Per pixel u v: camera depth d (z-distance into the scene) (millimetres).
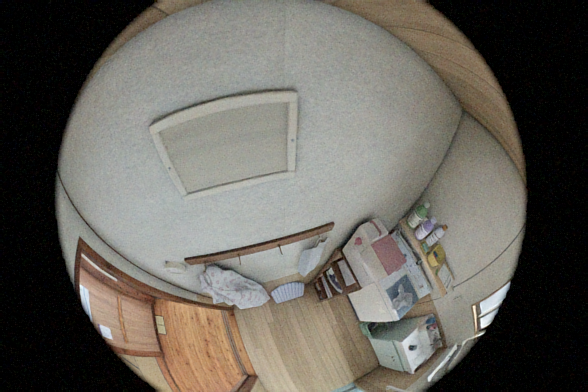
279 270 835
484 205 326
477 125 268
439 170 694
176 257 413
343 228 669
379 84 216
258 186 320
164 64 91
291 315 1435
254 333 1233
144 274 403
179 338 913
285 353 1059
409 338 560
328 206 476
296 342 1174
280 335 1240
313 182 369
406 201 816
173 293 572
